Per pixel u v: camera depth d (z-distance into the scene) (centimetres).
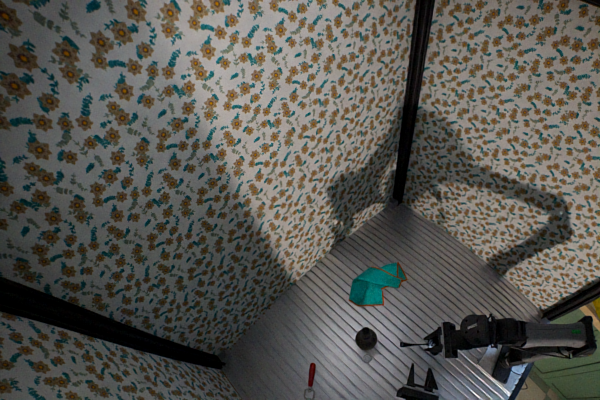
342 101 44.3
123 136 16.0
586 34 16.5
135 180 21.9
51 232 13.5
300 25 21.7
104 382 22.7
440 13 29.0
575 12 14.8
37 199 10.2
